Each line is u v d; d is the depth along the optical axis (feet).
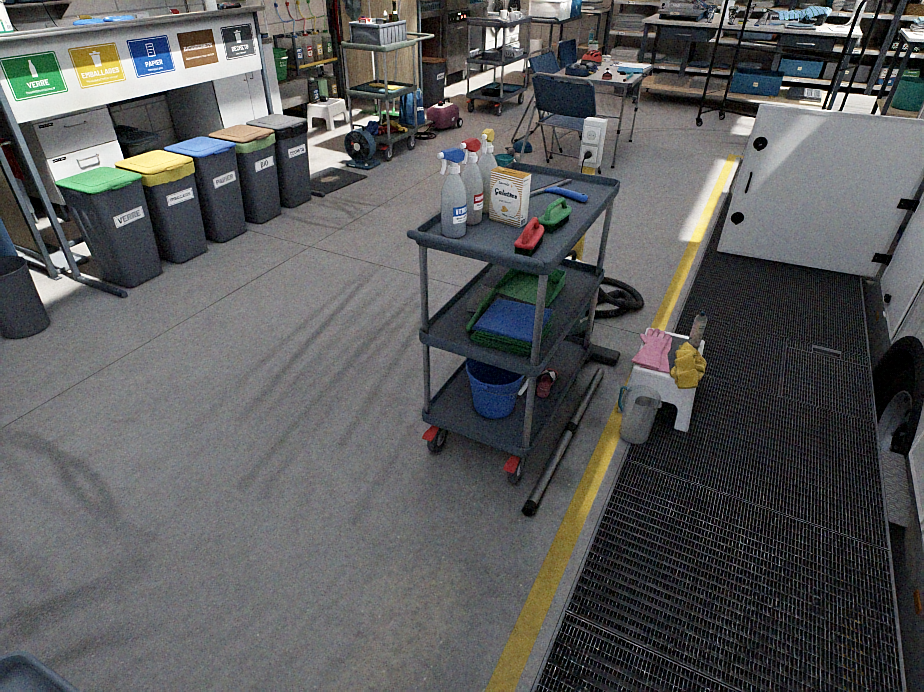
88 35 9.812
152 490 6.802
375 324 9.776
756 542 6.358
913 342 8.397
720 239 12.032
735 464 7.391
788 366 9.007
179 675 5.114
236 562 6.041
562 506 6.700
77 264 11.282
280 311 10.067
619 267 11.610
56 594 5.720
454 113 19.460
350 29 15.353
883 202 10.586
